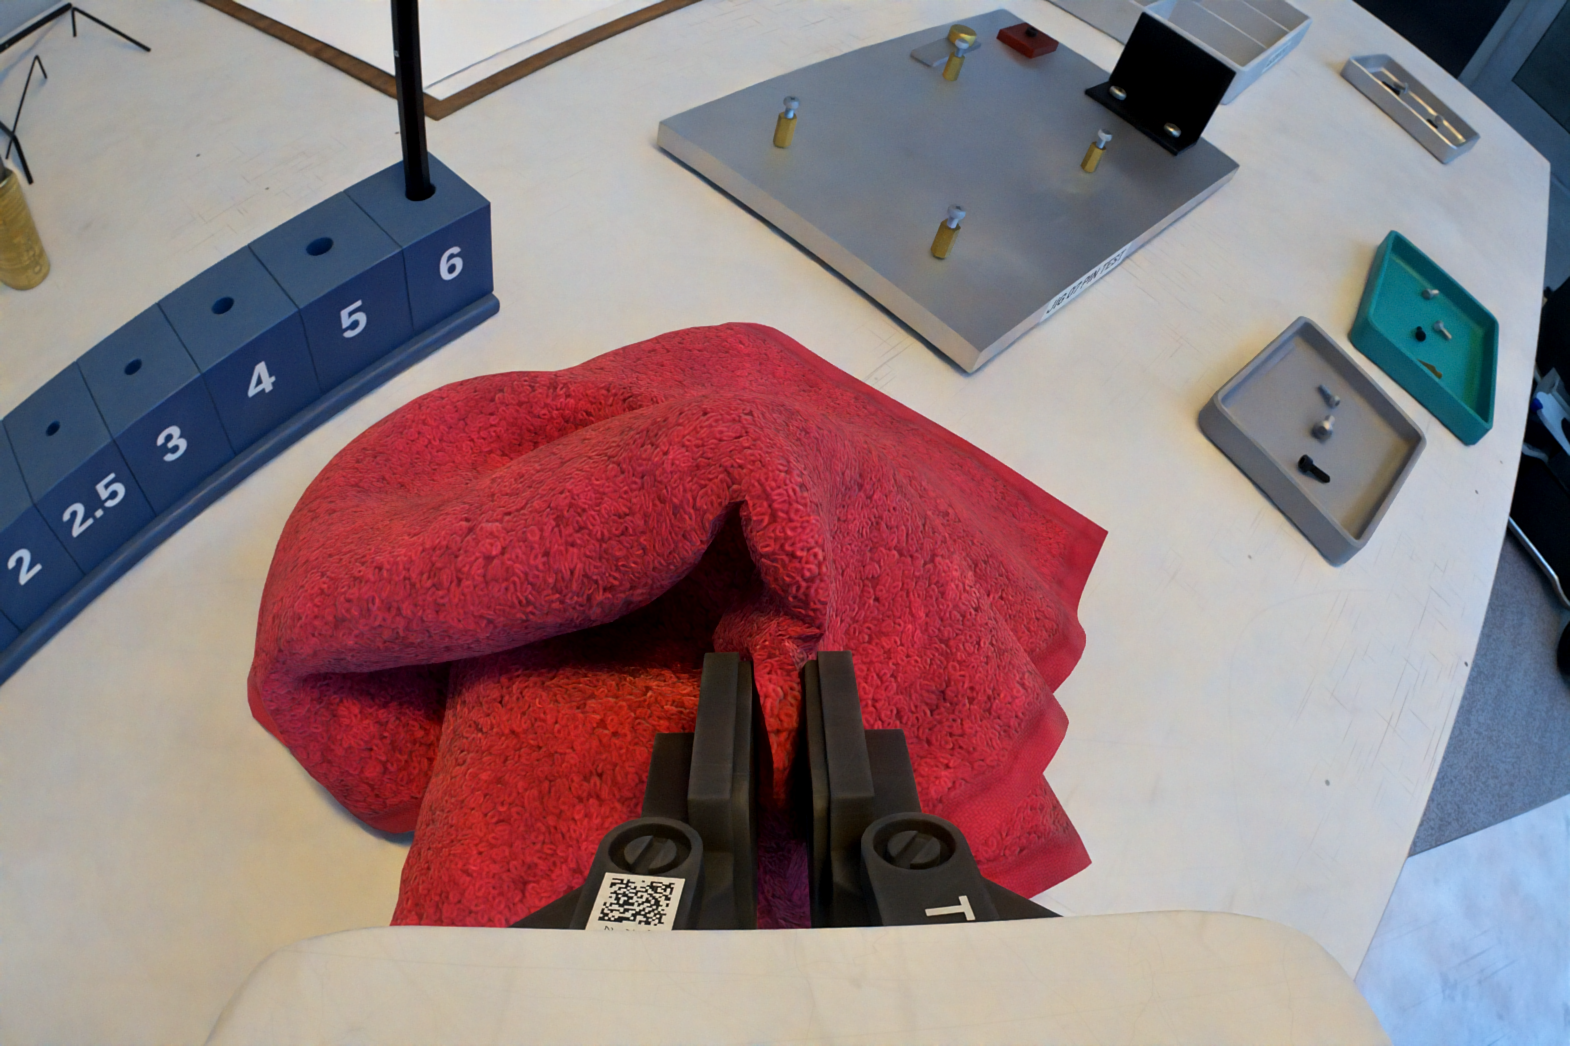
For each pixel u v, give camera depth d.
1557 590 1.660
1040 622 0.203
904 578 0.167
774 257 0.291
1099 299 0.318
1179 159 0.361
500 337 0.254
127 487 0.185
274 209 0.260
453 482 0.183
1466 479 0.335
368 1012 0.064
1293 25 0.518
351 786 0.165
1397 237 0.391
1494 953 0.420
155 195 0.254
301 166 0.272
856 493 0.159
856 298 0.290
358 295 0.211
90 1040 0.149
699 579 0.185
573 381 0.189
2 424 0.164
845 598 0.163
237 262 0.199
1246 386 0.312
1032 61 0.373
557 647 0.171
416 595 0.140
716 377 0.245
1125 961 0.072
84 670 0.185
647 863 0.107
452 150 0.287
